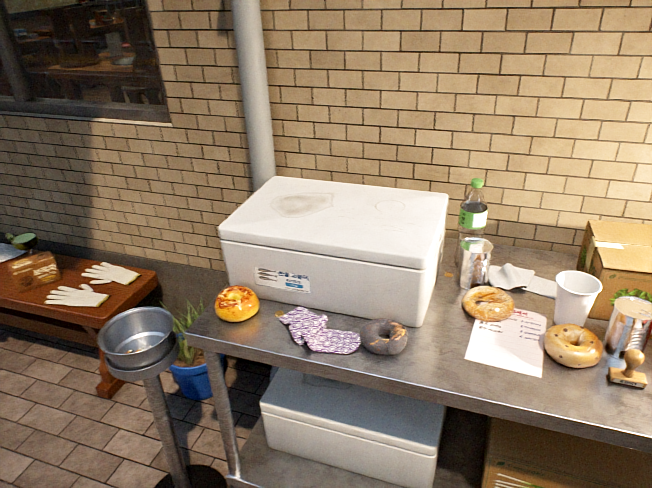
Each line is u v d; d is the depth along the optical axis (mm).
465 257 1220
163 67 1563
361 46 1329
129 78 3984
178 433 1824
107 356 1257
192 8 1436
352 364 1052
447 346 1086
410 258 1051
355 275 1123
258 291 1252
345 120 1446
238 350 1129
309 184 1390
